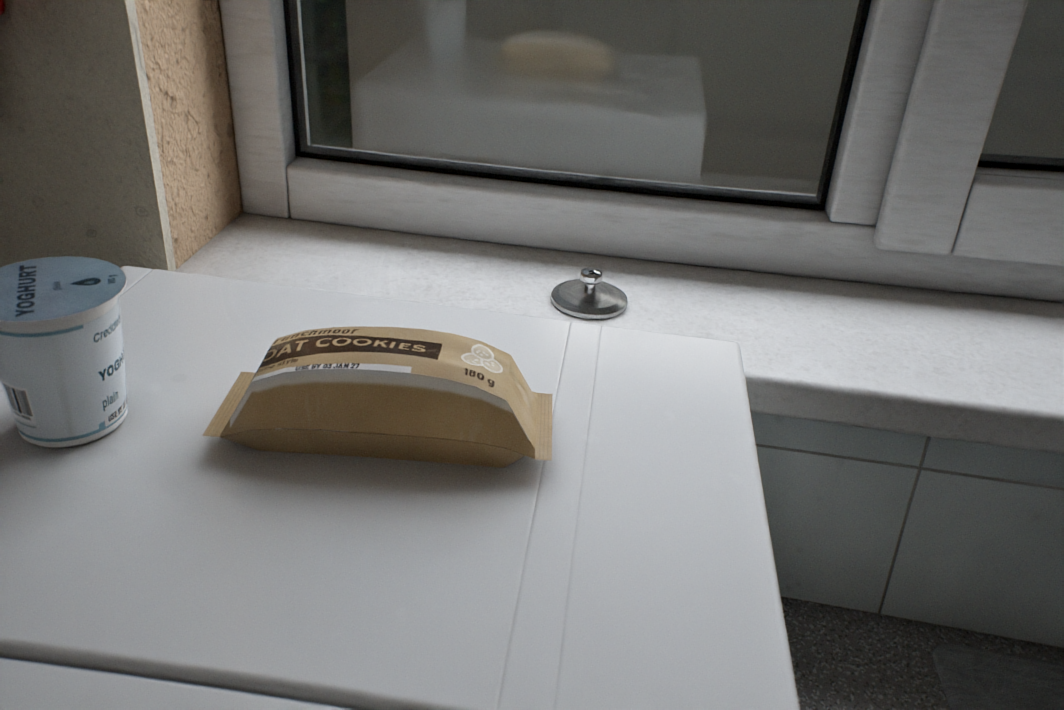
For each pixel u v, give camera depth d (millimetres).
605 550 422
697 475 475
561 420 513
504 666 362
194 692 349
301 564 405
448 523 433
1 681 352
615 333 607
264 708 343
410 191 855
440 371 453
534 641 373
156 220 748
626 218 831
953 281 809
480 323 610
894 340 731
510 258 837
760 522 445
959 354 716
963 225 766
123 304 608
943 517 744
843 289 811
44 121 727
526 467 473
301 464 467
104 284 463
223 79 835
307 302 624
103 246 767
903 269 811
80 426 467
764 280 820
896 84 747
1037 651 772
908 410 662
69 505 434
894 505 747
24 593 386
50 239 773
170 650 362
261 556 409
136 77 698
